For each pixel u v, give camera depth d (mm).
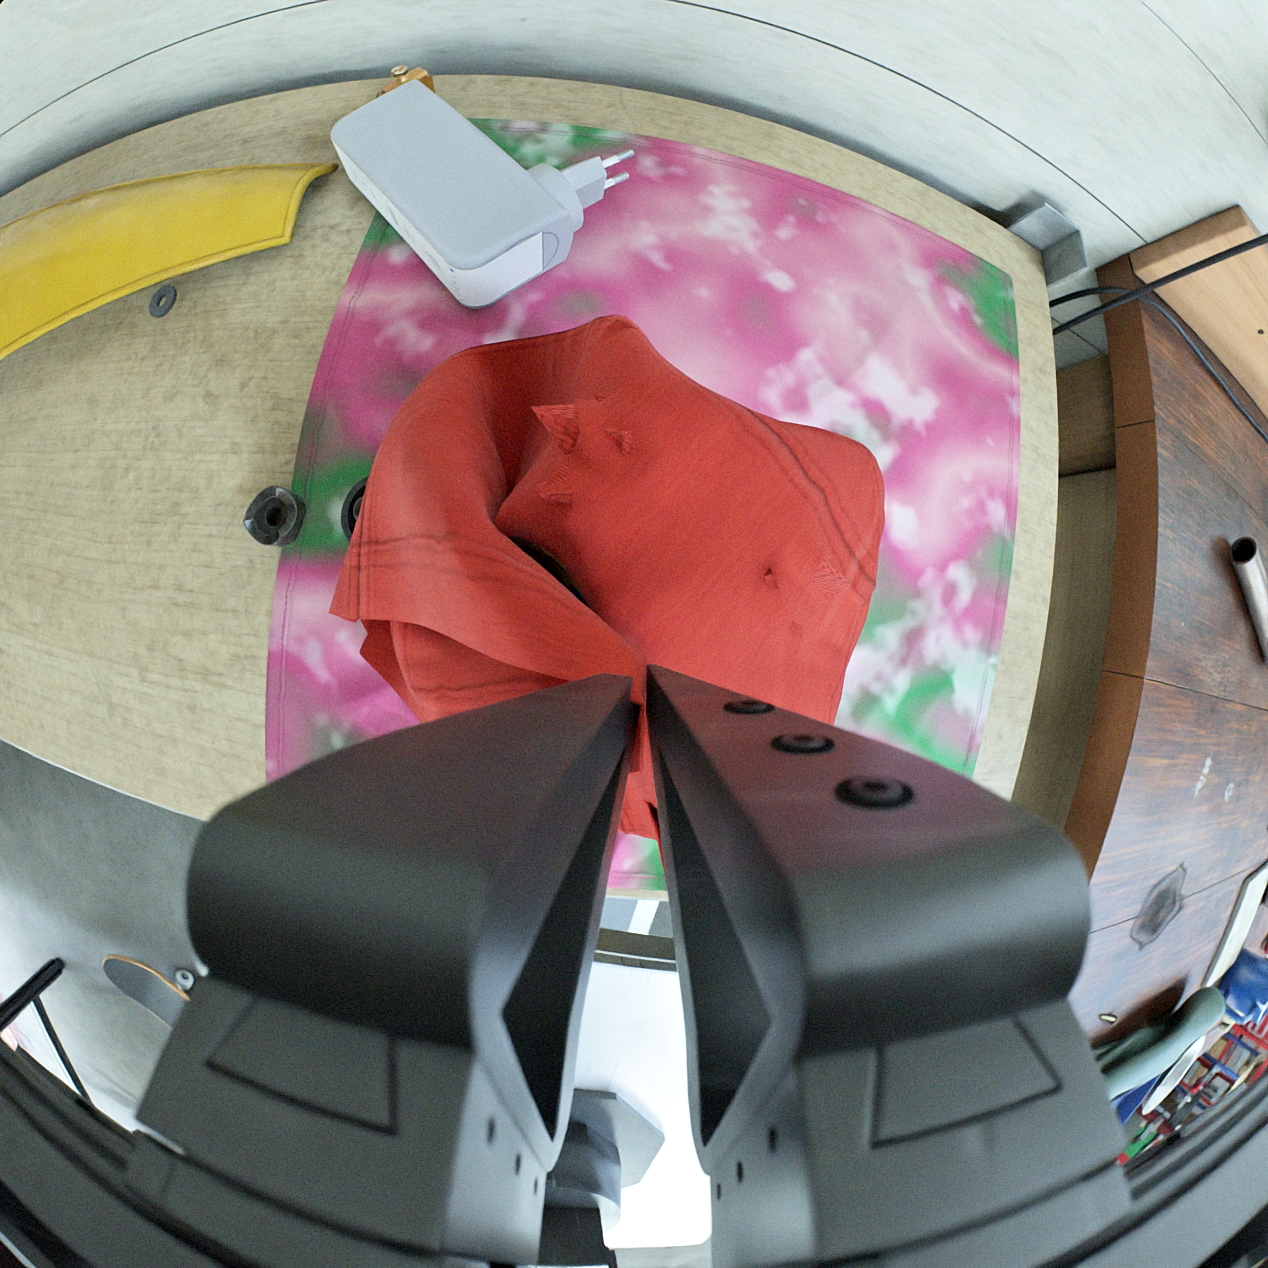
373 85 189
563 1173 294
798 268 235
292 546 216
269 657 219
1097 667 357
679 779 64
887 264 241
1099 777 271
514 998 54
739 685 114
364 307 209
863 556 130
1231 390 253
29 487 183
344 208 200
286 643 220
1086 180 185
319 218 199
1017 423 260
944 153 223
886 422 248
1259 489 267
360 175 173
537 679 127
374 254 206
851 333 242
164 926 1008
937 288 246
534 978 56
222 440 206
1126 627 265
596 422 104
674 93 230
